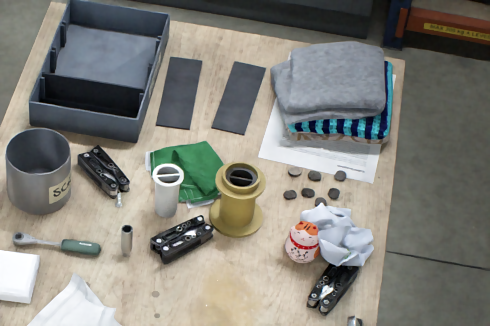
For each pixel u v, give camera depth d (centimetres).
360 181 229.0
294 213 224.1
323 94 230.8
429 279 323.0
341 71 235.1
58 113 233.4
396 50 378.4
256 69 247.0
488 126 358.4
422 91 367.3
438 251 328.9
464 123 359.1
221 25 384.8
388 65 242.0
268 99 242.3
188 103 240.9
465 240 331.3
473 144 353.8
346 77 234.0
